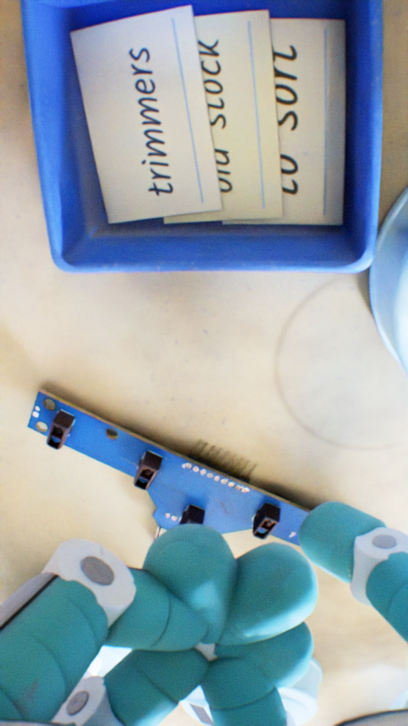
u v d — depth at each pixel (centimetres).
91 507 19.5
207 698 10.9
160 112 11.8
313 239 12.9
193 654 10.8
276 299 14.5
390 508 17.9
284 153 12.1
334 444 16.8
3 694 5.8
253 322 14.9
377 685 24.9
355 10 10.1
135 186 12.8
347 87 11.2
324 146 11.9
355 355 15.1
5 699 5.8
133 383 16.4
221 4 10.6
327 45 10.7
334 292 14.2
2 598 24.0
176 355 15.7
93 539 20.5
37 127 10.7
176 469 17.2
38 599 8.0
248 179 12.4
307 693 21.8
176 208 12.9
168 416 16.9
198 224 13.4
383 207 12.9
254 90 11.3
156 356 15.8
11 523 20.7
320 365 15.4
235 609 10.7
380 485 17.4
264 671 10.9
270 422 16.6
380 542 13.1
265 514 16.9
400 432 16.3
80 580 9.0
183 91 11.4
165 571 10.4
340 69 10.9
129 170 12.6
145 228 13.6
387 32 10.7
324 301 14.4
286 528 17.9
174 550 10.7
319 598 21.0
